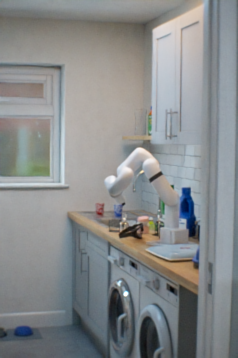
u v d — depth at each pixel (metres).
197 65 3.250
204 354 2.254
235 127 2.166
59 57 4.926
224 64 2.143
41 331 4.877
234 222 2.205
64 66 4.967
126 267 3.643
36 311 4.990
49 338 4.706
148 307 3.152
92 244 4.380
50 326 5.016
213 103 2.180
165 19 4.630
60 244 5.015
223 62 2.143
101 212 4.862
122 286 3.630
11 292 4.925
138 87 5.123
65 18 4.889
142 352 3.283
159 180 3.326
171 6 4.397
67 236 5.027
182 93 3.454
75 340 4.672
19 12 4.646
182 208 3.786
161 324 2.993
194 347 2.850
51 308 5.023
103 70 5.032
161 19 4.713
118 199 3.525
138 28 5.094
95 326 4.316
